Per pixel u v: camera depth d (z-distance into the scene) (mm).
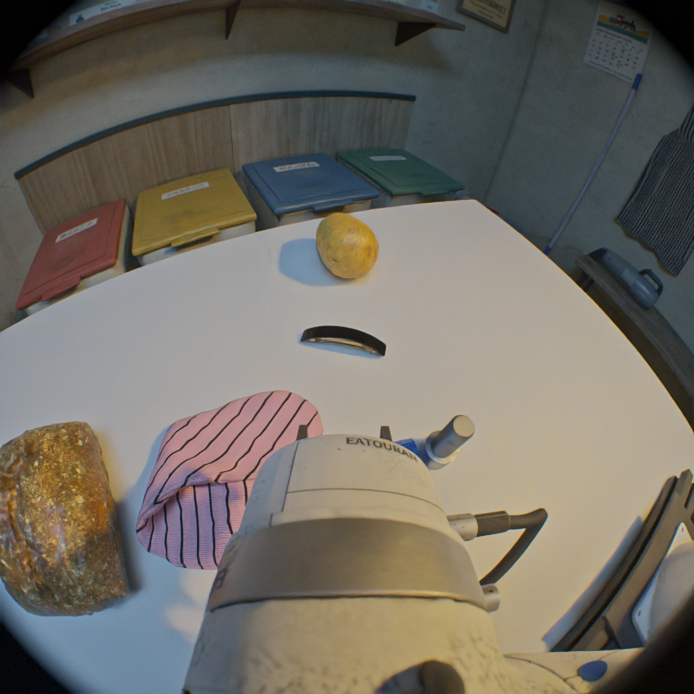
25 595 80
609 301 1229
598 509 224
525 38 841
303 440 116
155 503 175
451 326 351
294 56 702
